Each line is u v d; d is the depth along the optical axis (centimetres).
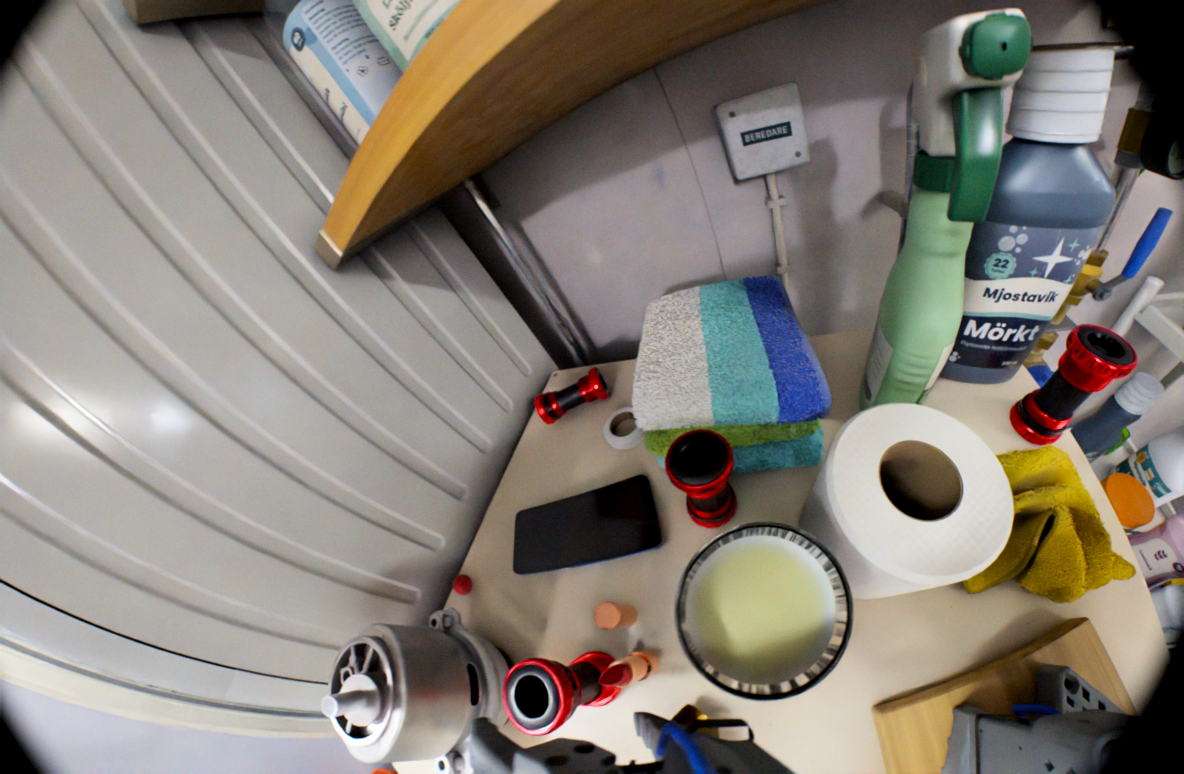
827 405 13.7
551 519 27.6
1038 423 6.9
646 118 22.9
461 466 33.2
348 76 11.9
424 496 28.5
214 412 13.2
